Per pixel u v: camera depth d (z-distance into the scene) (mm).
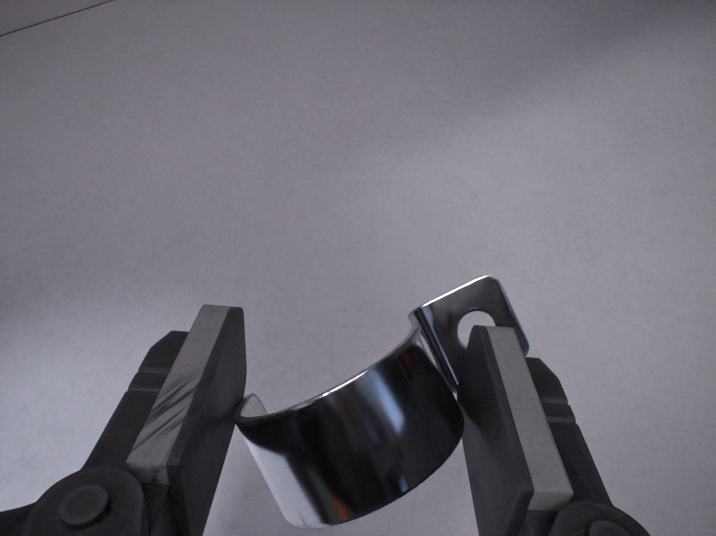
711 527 335
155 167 515
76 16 658
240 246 461
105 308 430
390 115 548
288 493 84
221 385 85
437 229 467
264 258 454
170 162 518
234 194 494
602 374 391
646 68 581
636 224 466
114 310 429
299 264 450
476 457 89
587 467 75
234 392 96
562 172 501
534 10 645
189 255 457
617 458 359
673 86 564
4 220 482
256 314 424
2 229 477
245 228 472
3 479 359
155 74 592
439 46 610
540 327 413
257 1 668
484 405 86
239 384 100
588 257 448
